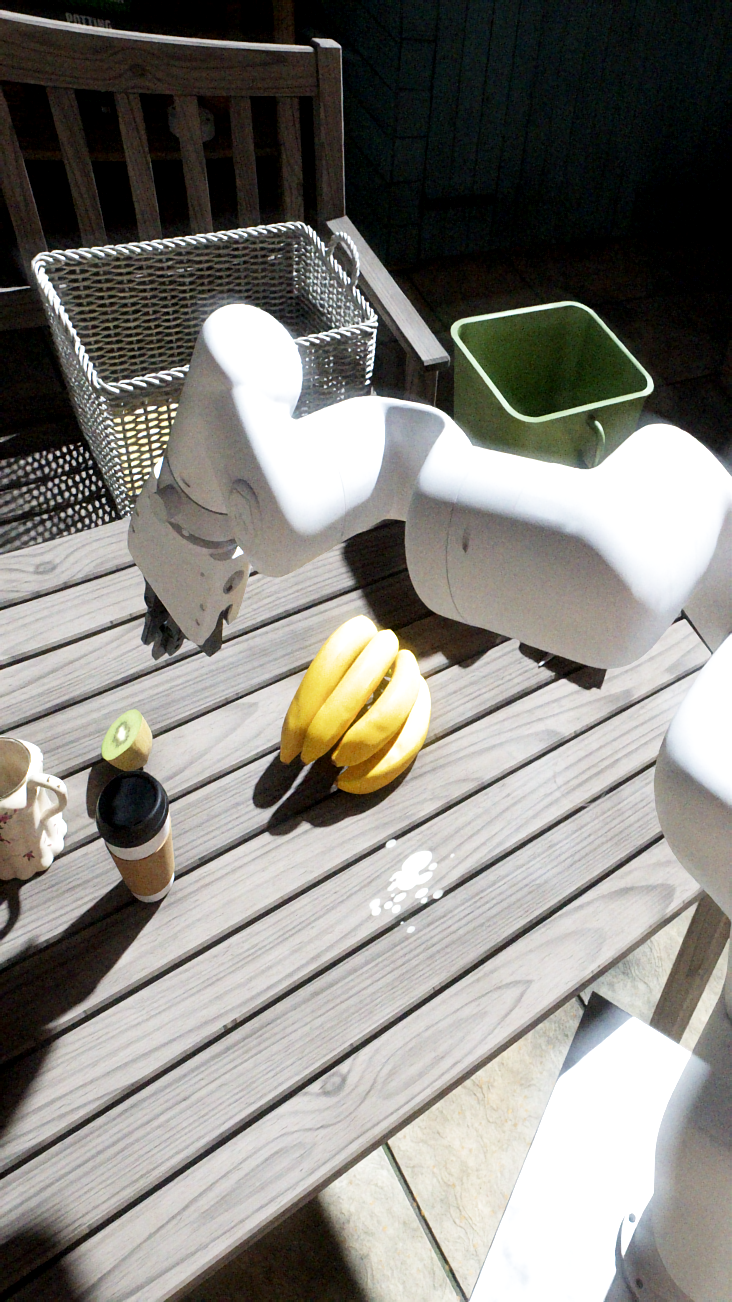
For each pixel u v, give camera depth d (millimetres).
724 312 3507
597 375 1272
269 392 525
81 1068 675
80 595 913
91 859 769
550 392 1313
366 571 1091
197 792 848
